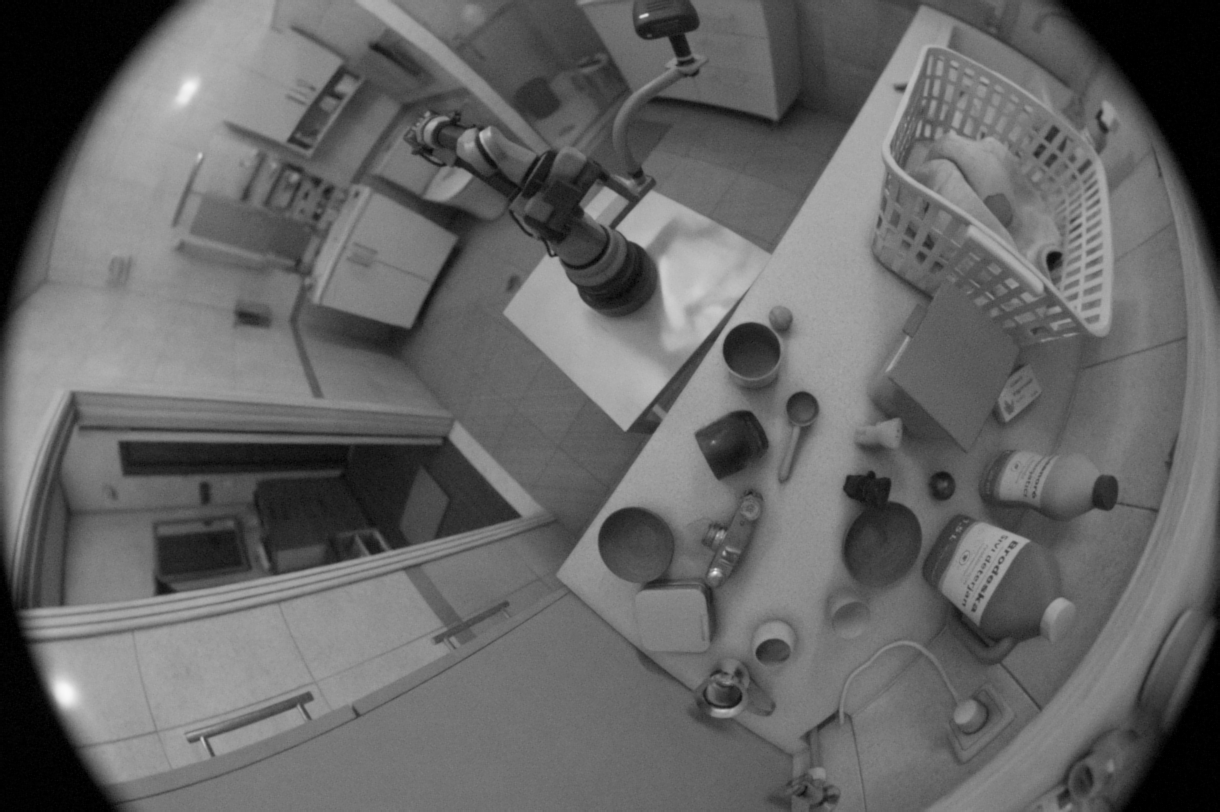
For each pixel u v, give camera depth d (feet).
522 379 5.792
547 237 1.564
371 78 2.539
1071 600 0.444
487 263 6.273
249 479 5.754
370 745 0.621
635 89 4.442
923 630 1.179
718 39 2.500
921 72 0.571
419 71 2.668
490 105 3.502
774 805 1.005
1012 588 0.575
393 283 5.662
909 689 1.063
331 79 2.422
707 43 2.582
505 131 4.257
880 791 0.686
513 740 0.944
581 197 1.116
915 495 1.261
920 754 0.682
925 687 0.972
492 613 1.640
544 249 5.700
